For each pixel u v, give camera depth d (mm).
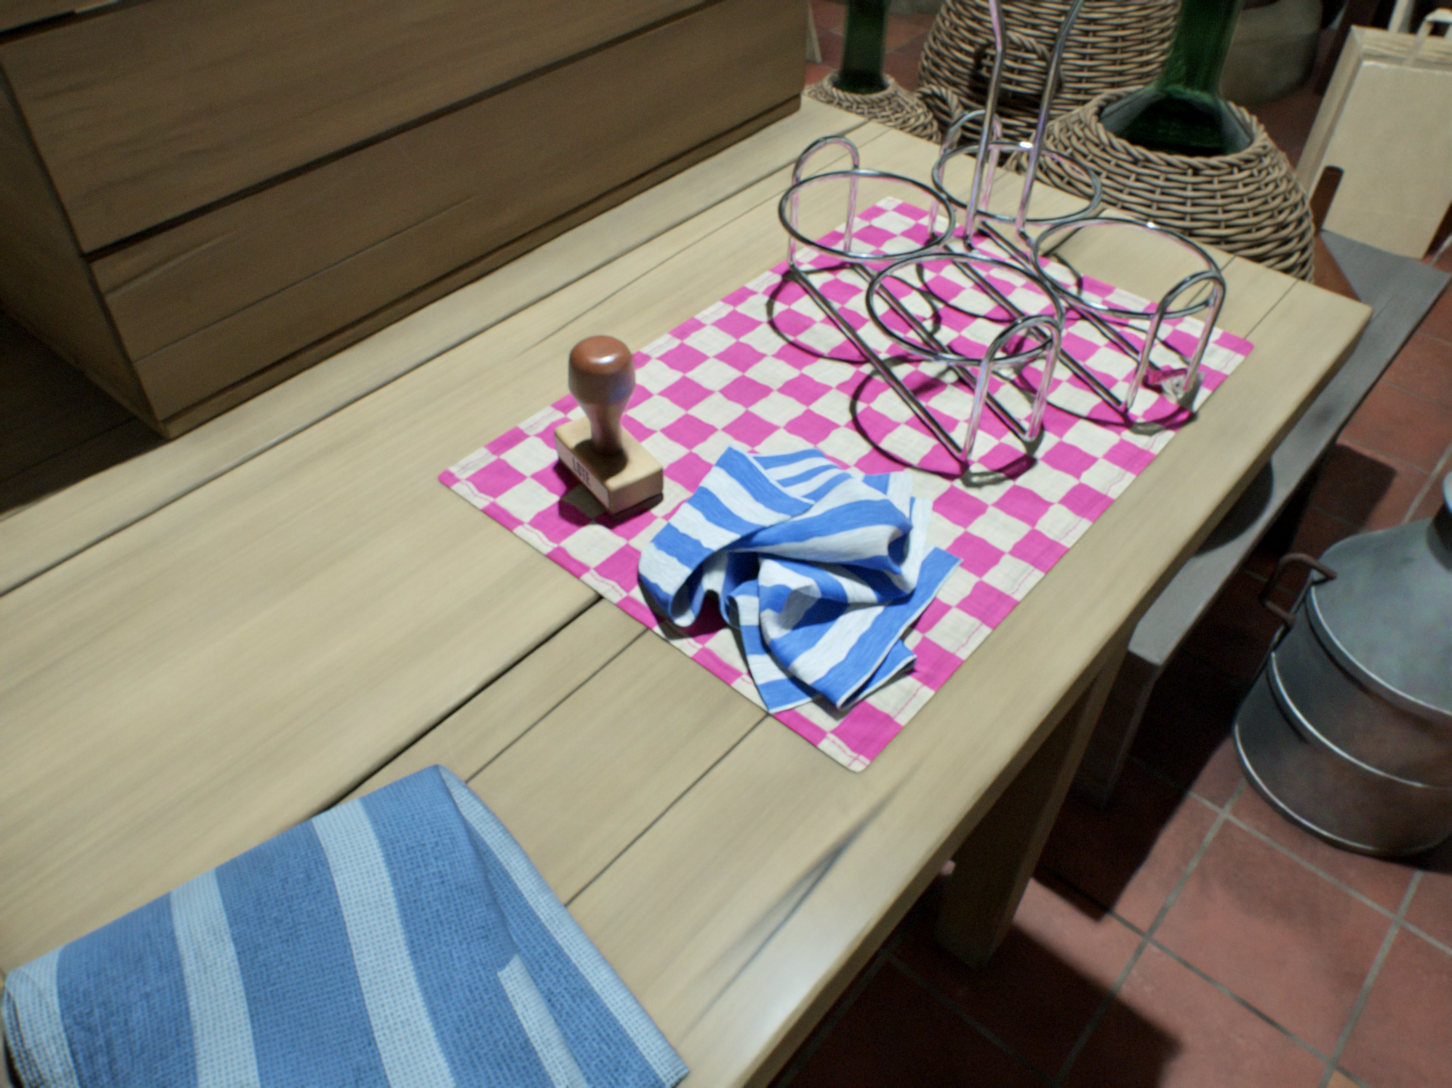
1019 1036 1106
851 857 382
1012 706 429
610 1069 328
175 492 505
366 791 397
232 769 402
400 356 582
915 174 738
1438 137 2035
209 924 332
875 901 371
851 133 779
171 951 325
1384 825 1212
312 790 396
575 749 411
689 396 561
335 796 396
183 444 529
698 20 676
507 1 561
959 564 480
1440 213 2124
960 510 505
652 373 574
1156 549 492
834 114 801
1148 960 1164
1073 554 488
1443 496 1064
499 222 627
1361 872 1241
